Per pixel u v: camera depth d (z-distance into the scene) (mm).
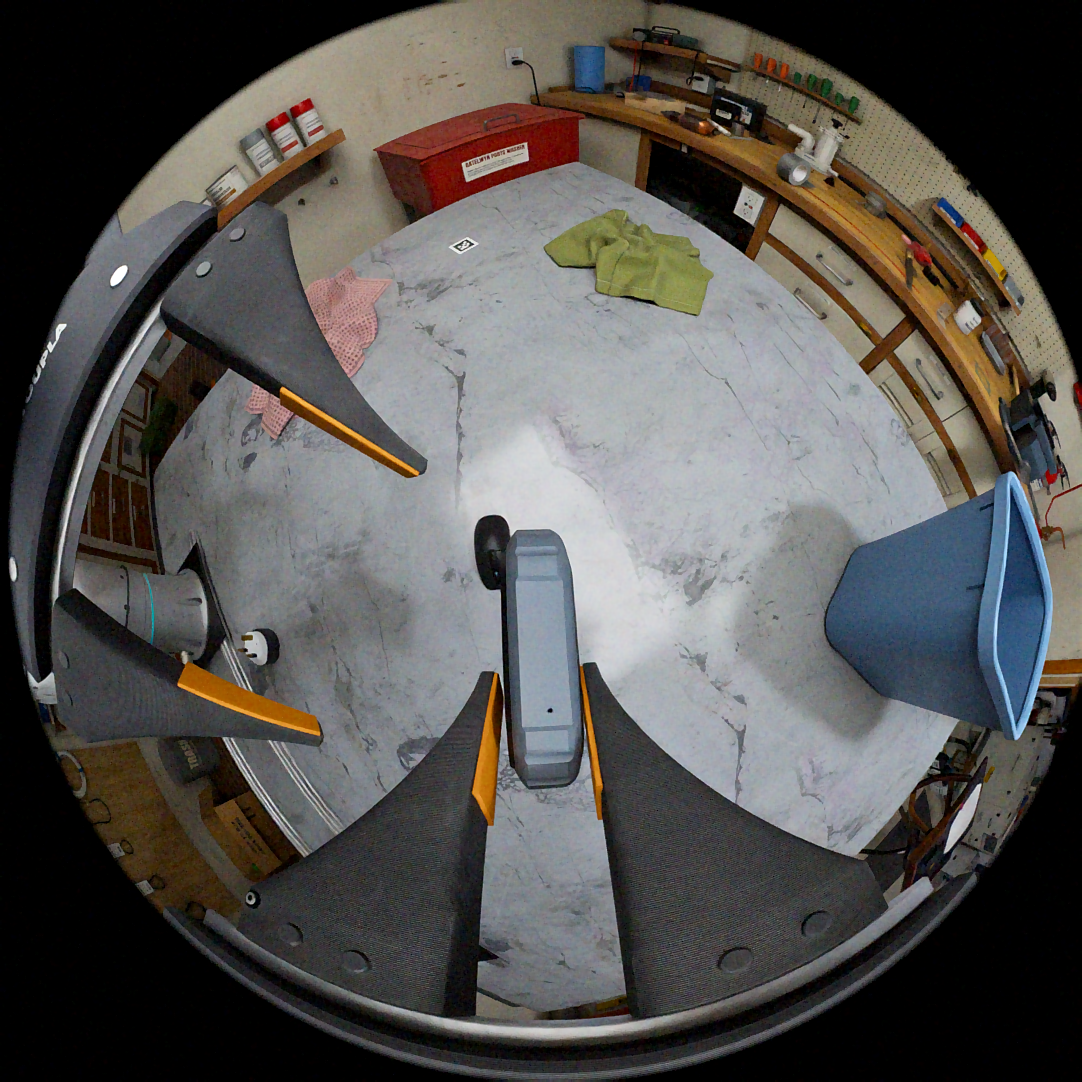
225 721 54
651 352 474
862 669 360
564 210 543
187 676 51
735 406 457
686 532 432
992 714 124
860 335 642
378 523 449
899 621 246
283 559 447
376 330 494
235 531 459
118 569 245
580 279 503
